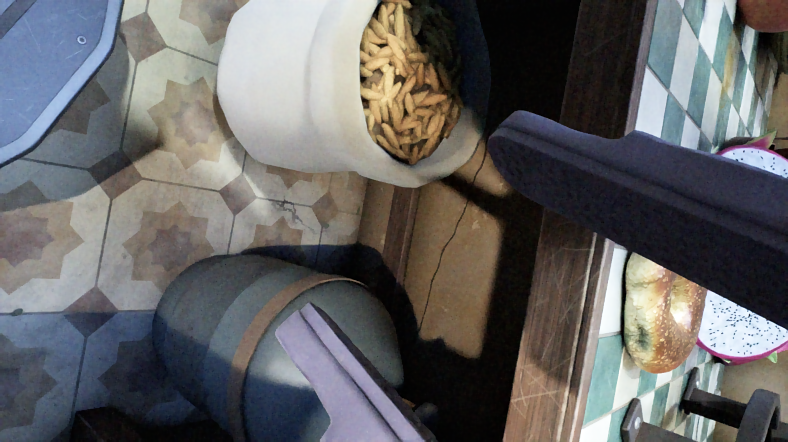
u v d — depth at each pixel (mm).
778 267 88
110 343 766
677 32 322
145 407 819
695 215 96
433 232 996
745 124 548
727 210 93
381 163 647
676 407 471
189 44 796
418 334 990
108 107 723
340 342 111
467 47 779
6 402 678
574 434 276
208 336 681
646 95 293
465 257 944
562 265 290
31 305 685
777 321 99
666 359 311
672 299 337
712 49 396
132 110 747
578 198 124
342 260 1100
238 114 761
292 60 672
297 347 114
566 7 833
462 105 756
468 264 938
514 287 875
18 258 667
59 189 691
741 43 474
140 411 813
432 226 1000
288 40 678
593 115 289
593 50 293
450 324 947
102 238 739
